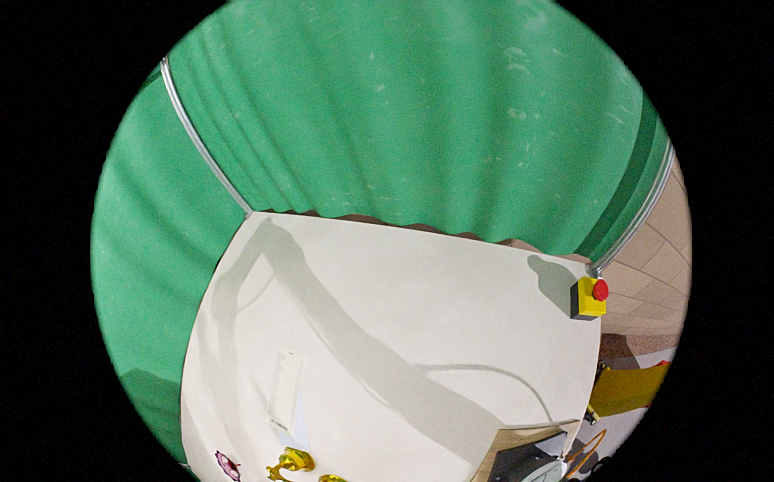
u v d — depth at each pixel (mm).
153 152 174
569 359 219
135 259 185
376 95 209
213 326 394
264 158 375
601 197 179
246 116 272
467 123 210
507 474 112
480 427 206
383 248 423
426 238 417
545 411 182
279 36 120
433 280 366
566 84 96
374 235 446
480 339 292
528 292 311
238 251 528
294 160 353
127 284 142
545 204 267
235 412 253
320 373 305
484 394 239
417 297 355
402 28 115
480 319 310
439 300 344
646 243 202
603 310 197
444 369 279
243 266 486
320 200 452
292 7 68
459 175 285
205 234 463
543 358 241
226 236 553
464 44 115
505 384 239
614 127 81
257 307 403
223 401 267
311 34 124
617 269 356
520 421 190
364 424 244
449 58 135
